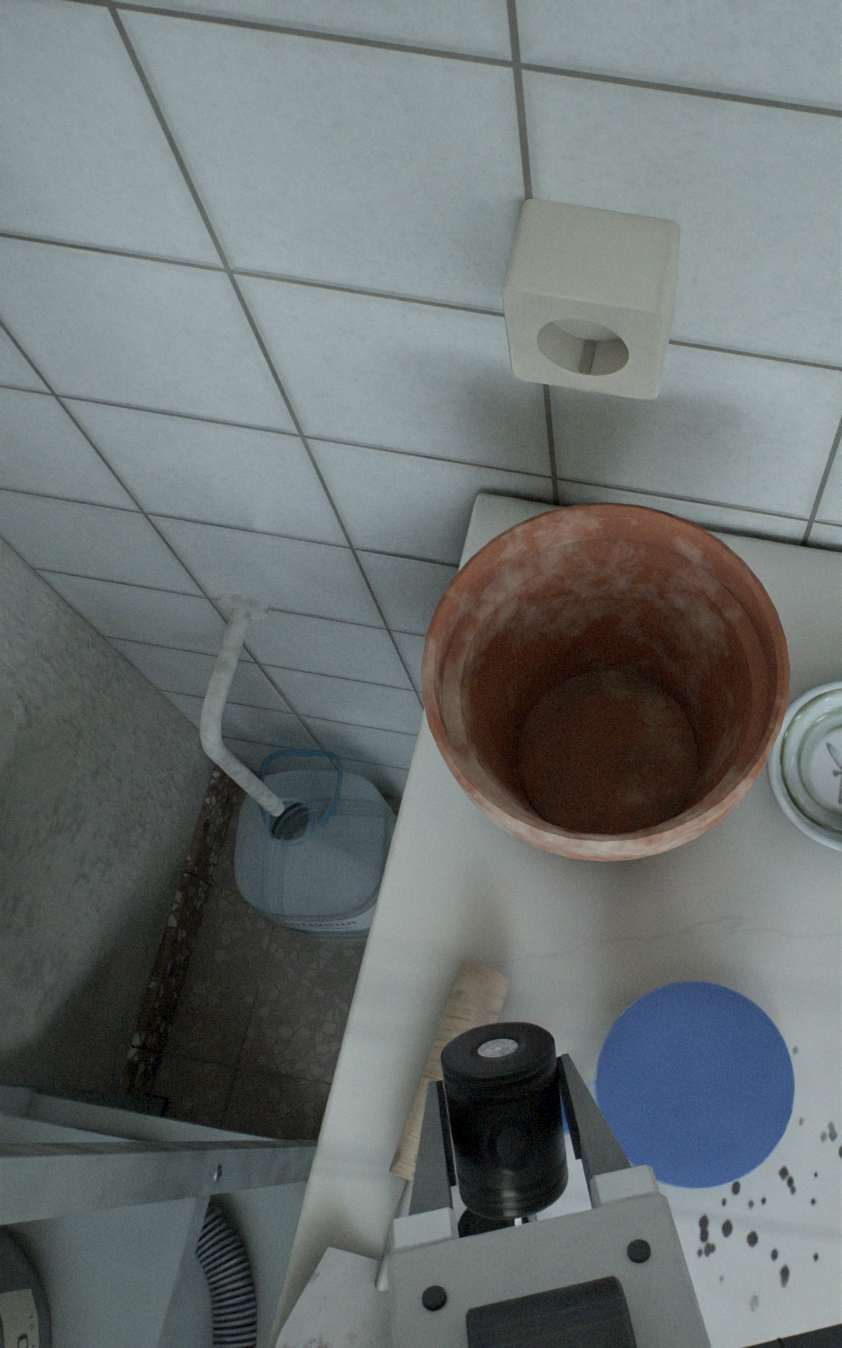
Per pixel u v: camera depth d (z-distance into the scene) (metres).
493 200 0.522
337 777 1.296
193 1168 0.764
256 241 0.576
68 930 1.221
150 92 0.498
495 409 0.676
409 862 0.682
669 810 0.685
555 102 0.466
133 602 1.077
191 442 0.776
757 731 0.586
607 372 0.547
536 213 0.513
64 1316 0.772
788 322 0.562
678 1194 0.630
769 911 0.676
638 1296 0.315
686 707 0.697
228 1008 1.513
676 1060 0.551
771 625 0.572
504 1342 0.289
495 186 0.513
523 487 0.754
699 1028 0.556
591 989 0.662
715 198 0.497
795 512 0.723
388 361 0.651
